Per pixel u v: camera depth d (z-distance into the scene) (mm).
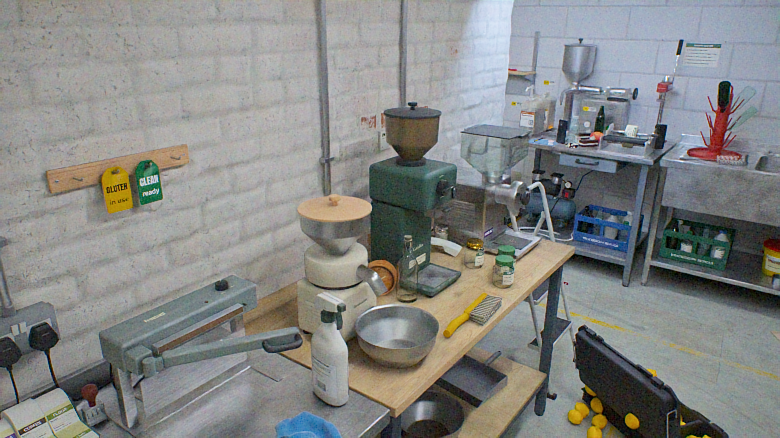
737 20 3629
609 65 4155
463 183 2244
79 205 1278
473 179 2290
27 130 1157
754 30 3592
